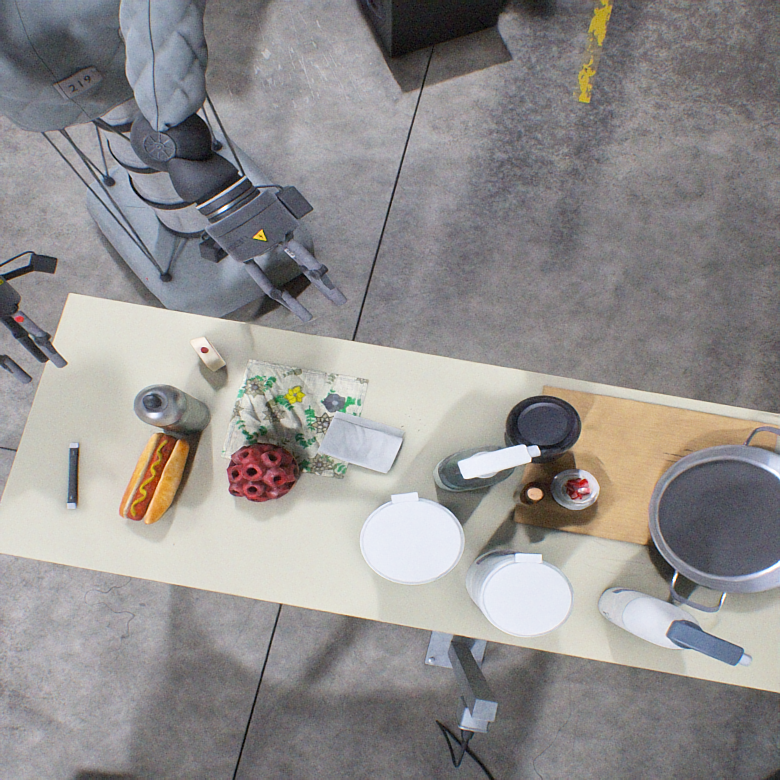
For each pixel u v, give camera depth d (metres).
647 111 2.452
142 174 1.809
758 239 2.393
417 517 0.985
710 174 2.422
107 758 2.176
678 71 2.471
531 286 2.371
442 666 2.207
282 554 1.209
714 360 2.339
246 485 1.162
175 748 2.180
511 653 2.217
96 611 2.233
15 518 1.216
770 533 1.205
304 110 2.451
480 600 1.002
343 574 1.205
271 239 0.871
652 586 1.203
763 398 2.323
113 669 2.210
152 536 1.213
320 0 2.505
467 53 2.479
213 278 2.186
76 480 1.225
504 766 2.174
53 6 1.120
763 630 1.193
